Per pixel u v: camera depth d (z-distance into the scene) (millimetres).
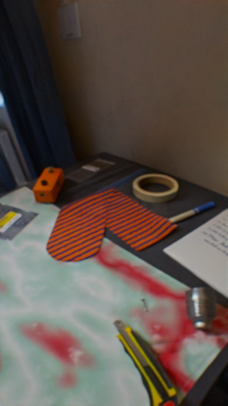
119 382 213
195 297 270
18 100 702
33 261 369
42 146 816
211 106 439
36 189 467
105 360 236
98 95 636
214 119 457
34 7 418
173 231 416
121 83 548
